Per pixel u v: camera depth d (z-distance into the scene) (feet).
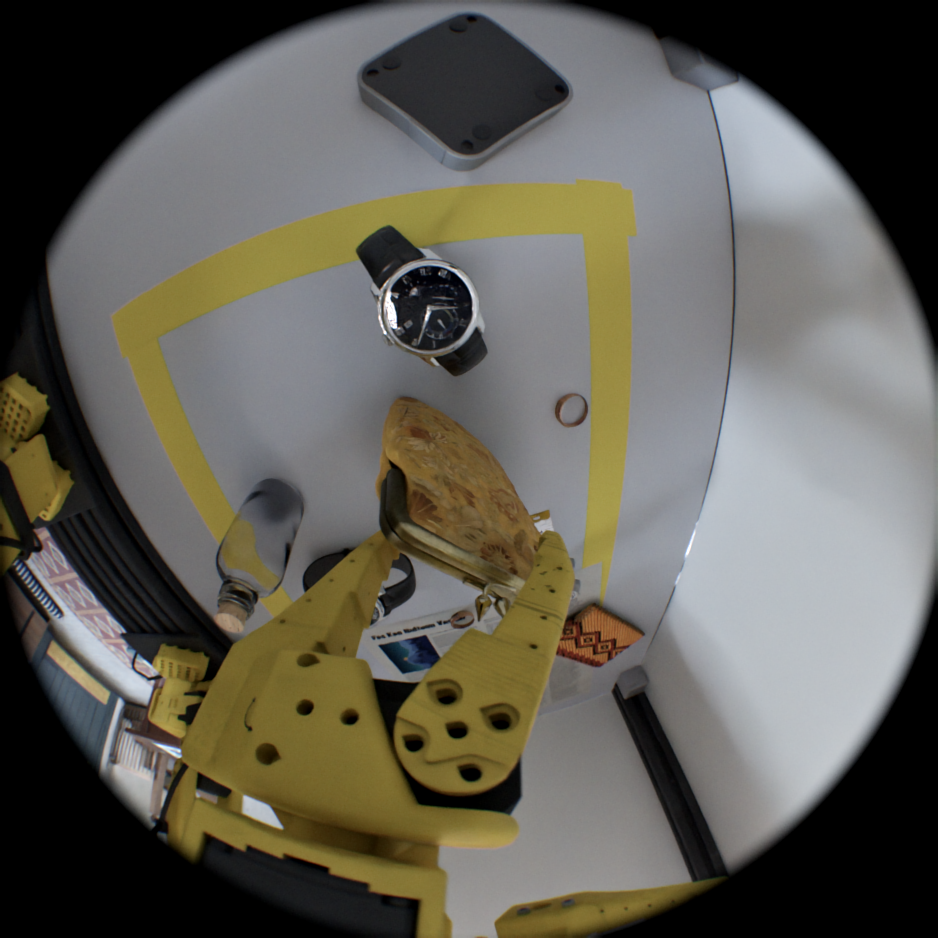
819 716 0.415
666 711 1.247
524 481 0.779
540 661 0.186
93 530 0.516
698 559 1.006
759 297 0.546
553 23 0.254
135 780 4.317
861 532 0.385
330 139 0.369
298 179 0.397
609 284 0.583
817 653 0.478
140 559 0.615
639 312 0.620
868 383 0.330
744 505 0.763
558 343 0.632
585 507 0.854
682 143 0.421
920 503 0.234
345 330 0.553
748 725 0.690
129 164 0.246
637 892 0.187
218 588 0.790
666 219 0.519
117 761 4.130
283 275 0.479
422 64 0.274
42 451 0.295
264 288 0.482
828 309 0.374
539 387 0.672
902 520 0.278
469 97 0.321
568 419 0.719
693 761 0.974
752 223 0.468
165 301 0.434
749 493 0.738
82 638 4.237
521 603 0.276
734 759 0.717
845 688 0.359
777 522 0.643
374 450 0.678
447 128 0.350
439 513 0.351
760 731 0.627
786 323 0.497
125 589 0.622
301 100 0.308
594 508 0.861
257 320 0.507
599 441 0.760
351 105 0.338
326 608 0.268
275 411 0.598
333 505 0.724
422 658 1.078
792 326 0.483
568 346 0.638
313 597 0.280
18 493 0.225
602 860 0.822
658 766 1.107
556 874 0.808
